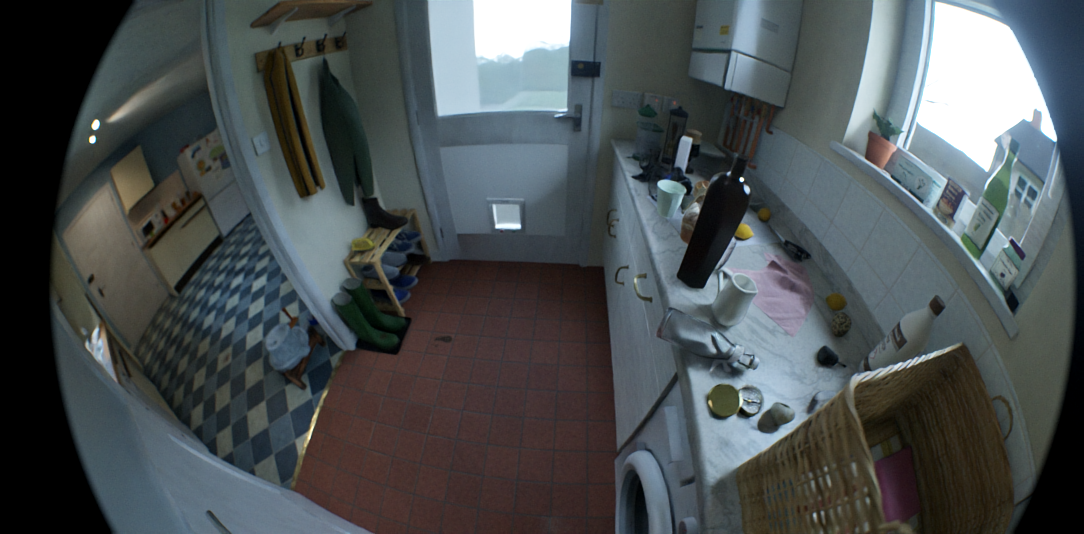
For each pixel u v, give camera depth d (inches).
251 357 49.92
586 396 53.44
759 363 18.34
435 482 39.59
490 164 61.11
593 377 56.46
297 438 39.19
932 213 11.16
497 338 62.53
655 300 29.01
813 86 23.58
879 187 17.13
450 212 70.00
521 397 52.86
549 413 50.74
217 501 7.63
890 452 10.23
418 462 41.72
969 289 6.87
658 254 27.19
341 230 51.99
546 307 69.48
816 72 22.10
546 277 76.96
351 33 35.99
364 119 51.07
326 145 42.34
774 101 30.55
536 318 66.98
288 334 45.50
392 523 32.75
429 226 72.93
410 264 74.55
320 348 56.13
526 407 51.42
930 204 11.95
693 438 15.28
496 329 64.28
